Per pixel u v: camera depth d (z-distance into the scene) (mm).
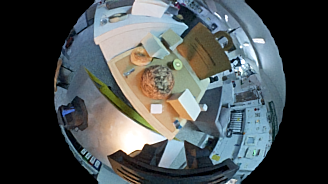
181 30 336
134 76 216
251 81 1432
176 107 228
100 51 635
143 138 283
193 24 955
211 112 706
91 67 537
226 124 806
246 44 1479
